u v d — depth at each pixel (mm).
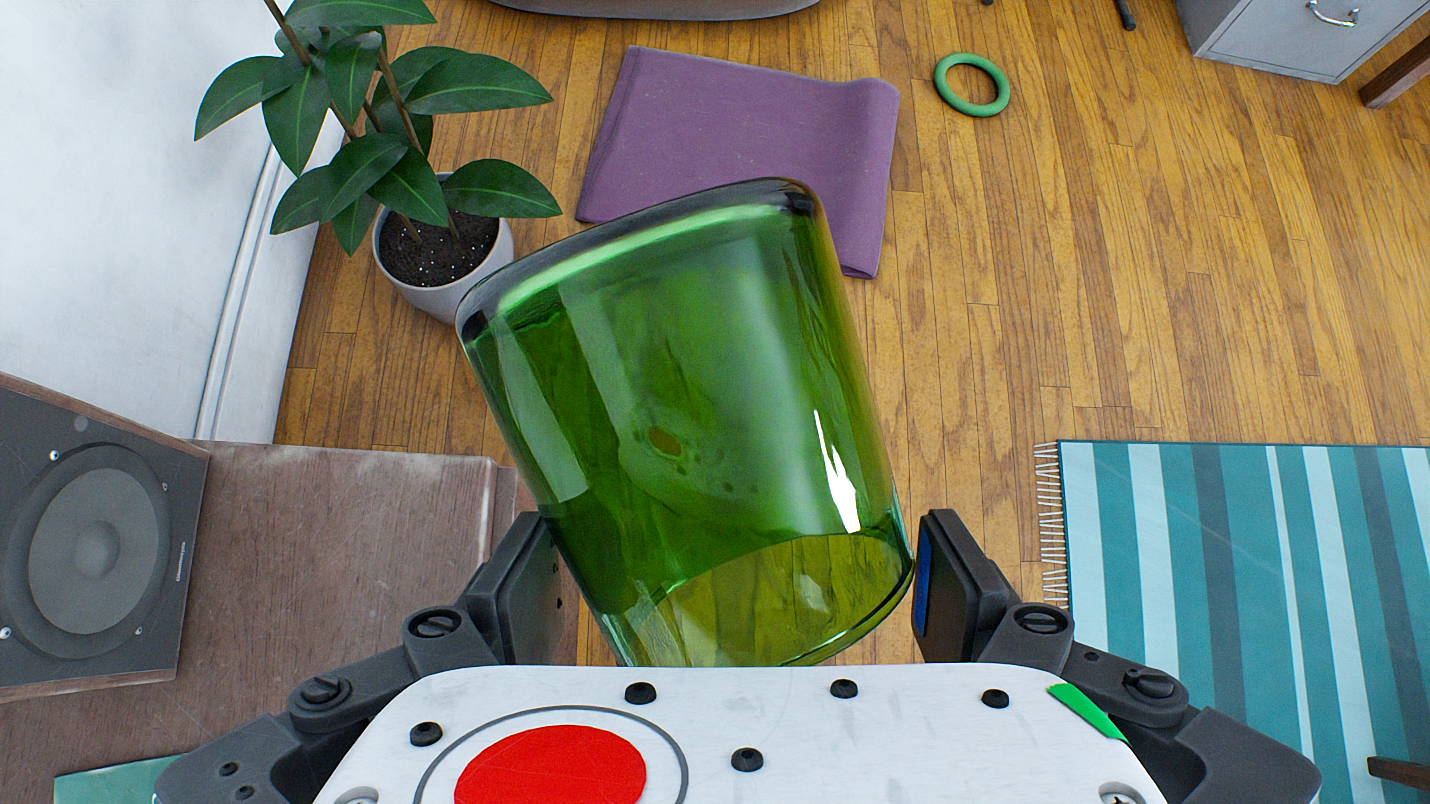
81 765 416
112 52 645
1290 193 1299
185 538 448
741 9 1241
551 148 1185
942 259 1175
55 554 333
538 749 76
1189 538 1056
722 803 67
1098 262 1200
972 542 141
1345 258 1263
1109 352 1149
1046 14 1379
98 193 646
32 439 320
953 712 83
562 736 79
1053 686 88
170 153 751
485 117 1197
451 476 501
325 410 1025
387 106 728
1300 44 1315
